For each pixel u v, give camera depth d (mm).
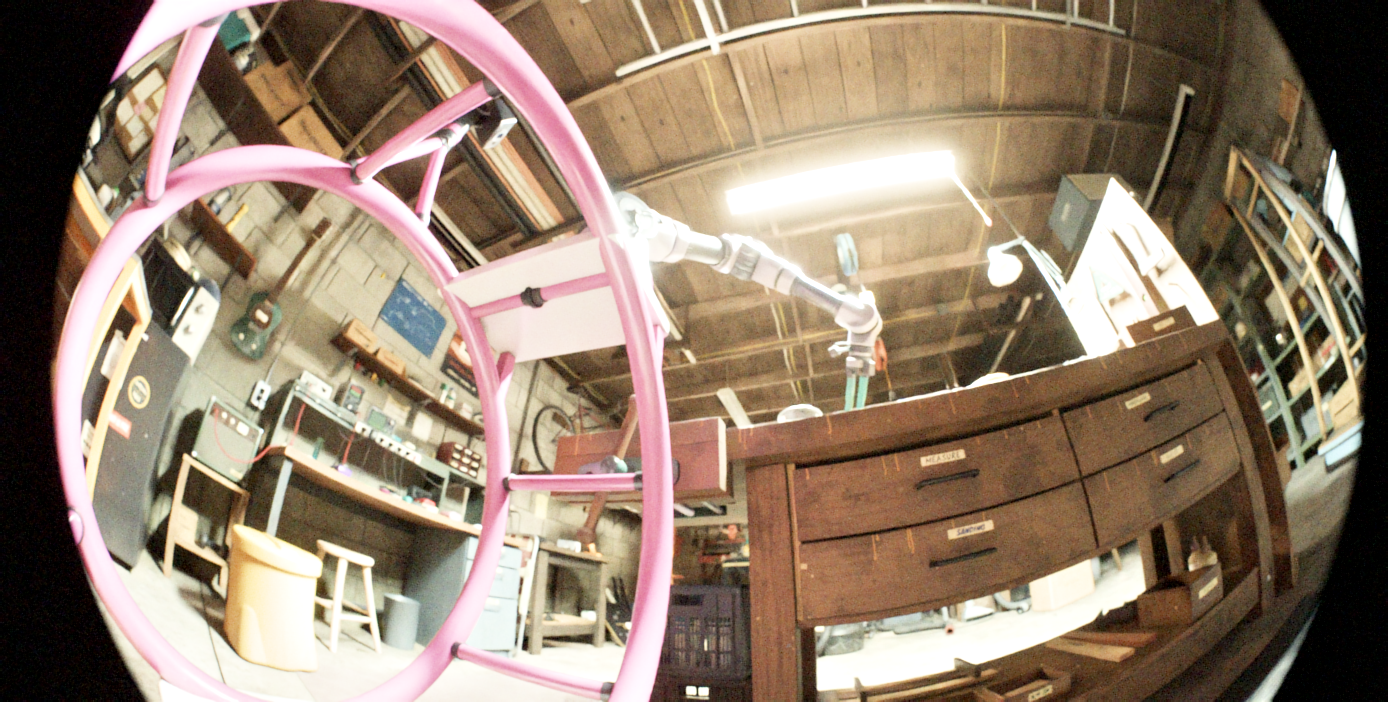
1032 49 1211
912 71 1527
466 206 2221
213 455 647
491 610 1625
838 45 1472
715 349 3599
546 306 644
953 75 1494
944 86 1562
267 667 340
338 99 1331
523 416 3141
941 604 561
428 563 1649
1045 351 3575
